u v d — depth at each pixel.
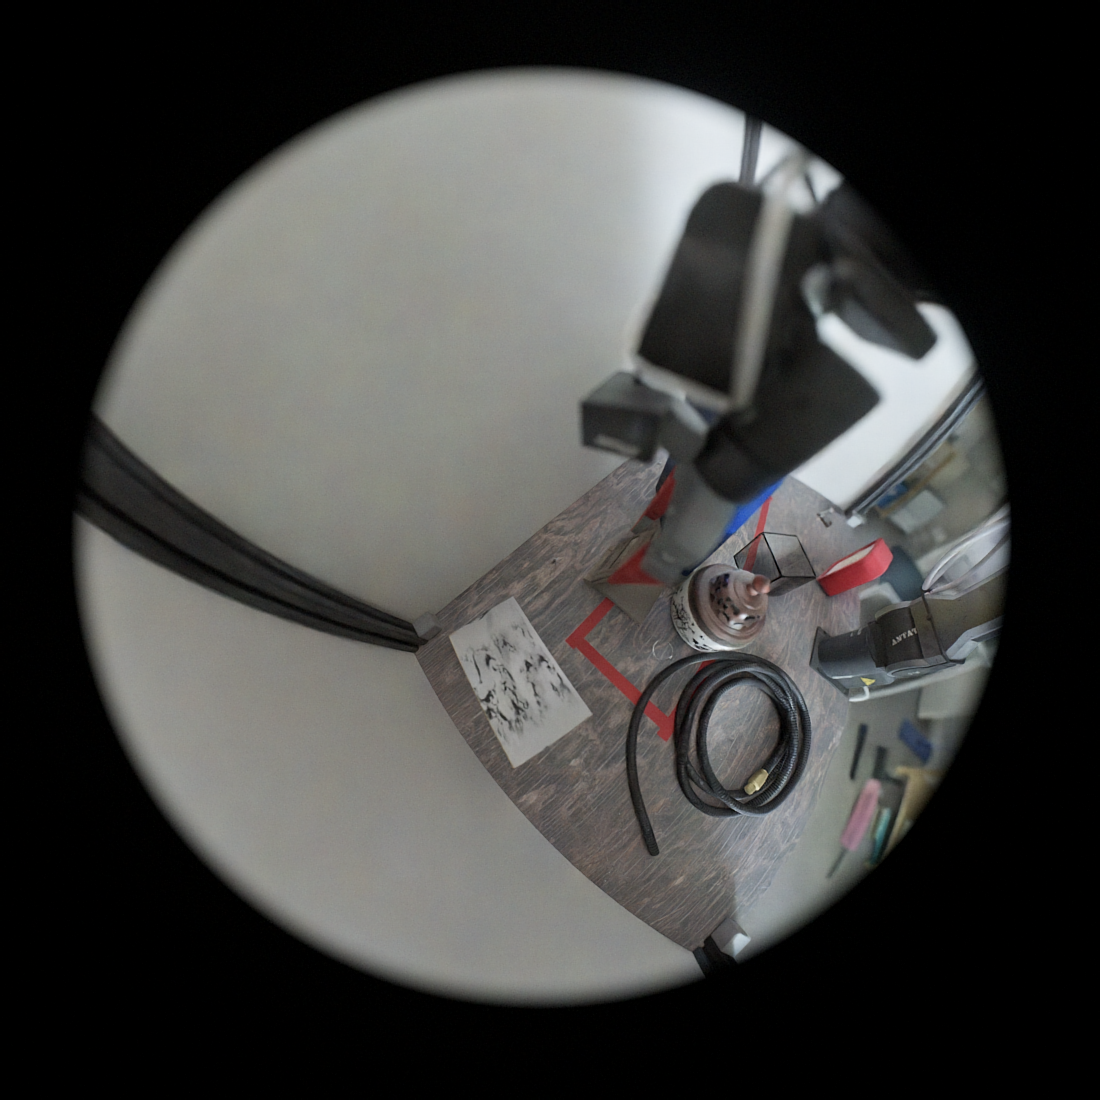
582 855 0.120
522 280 0.117
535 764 0.186
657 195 0.097
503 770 0.183
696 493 0.105
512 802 0.160
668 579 0.126
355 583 0.175
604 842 0.127
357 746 0.095
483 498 0.240
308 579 0.132
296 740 0.064
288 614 0.111
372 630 0.186
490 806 0.136
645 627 0.267
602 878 0.101
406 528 0.189
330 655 0.133
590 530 0.368
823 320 0.181
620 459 0.446
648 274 0.174
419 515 0.192
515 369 0.168
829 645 0.177
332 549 0.143
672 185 0.090
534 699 0.208
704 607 0.201
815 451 0.056
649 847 0.112
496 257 0.095
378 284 0.071
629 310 0.199
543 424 0.235
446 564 0.259
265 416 0.070
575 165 0.060
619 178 0.076
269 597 0.099
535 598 0.307
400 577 0.215
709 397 0.068
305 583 0.127
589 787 0.166
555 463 0.296
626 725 0.201
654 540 0.138
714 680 0.203
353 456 0.122
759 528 0.334
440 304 0.099
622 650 0.253
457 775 0.145
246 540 0.086
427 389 0.132
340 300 0.064
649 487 0.418
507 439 0.213
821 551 0.284
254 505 0.085
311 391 0.082
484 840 0.096
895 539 0.840
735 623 0.181
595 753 0.187
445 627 0.290
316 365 0.076
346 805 0.058
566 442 0.284
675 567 0.127
